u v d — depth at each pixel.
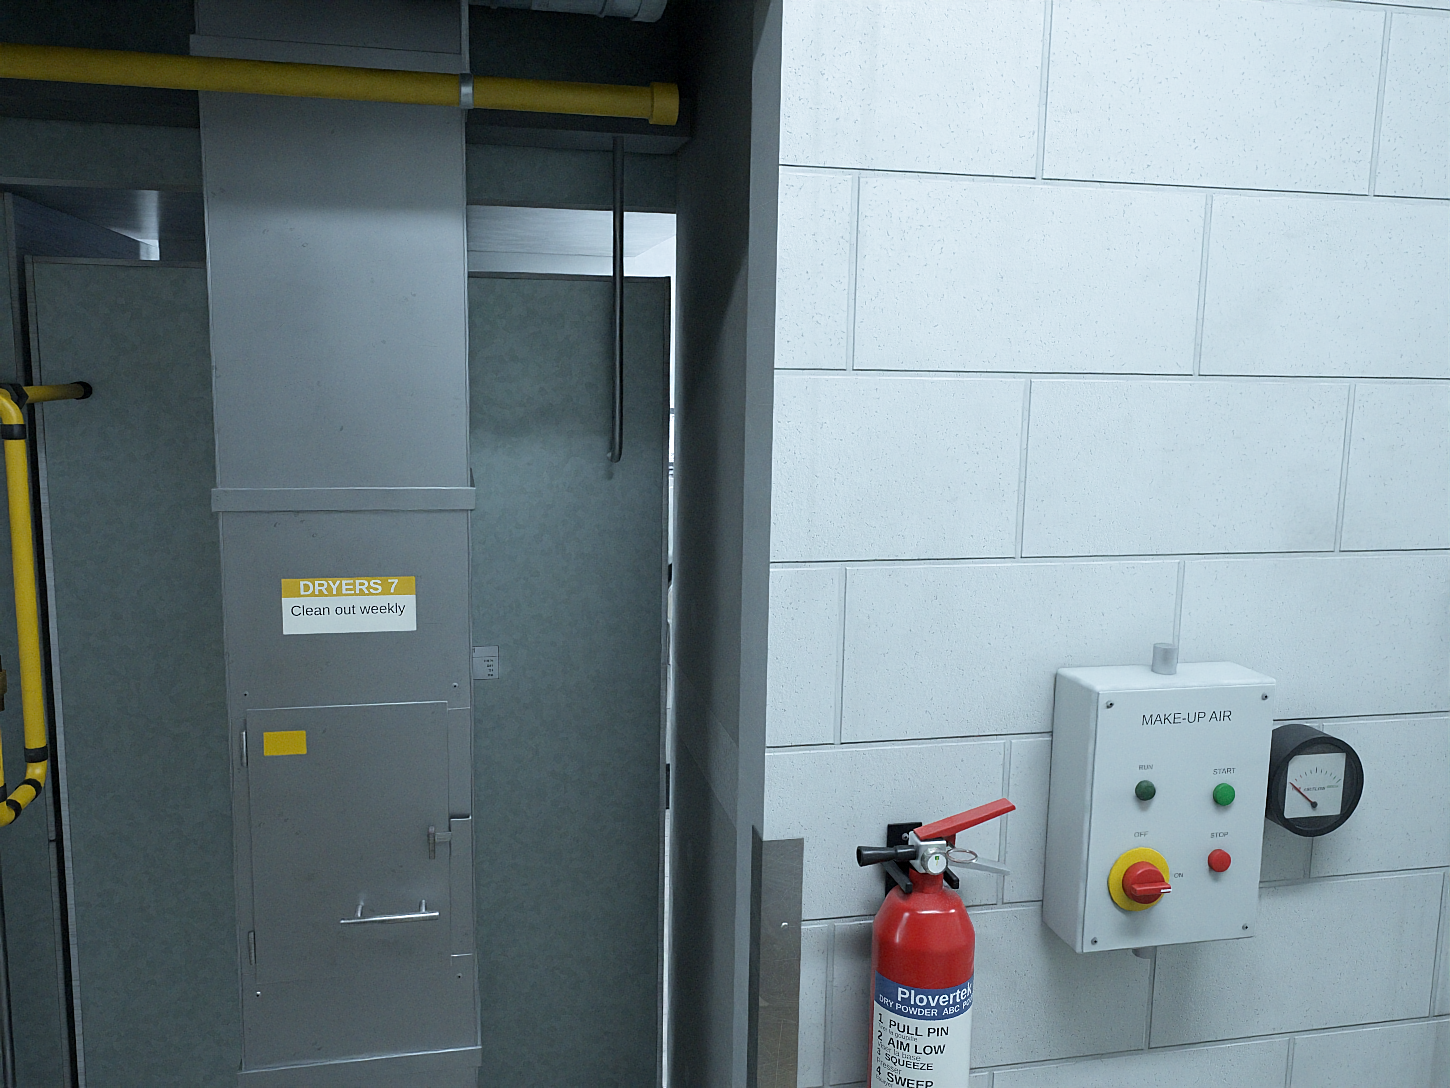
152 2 1.847
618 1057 2.189
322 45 1.400
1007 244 1.254
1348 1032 1.502
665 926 3.885
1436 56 1.328
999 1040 1.395
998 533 1.301
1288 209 1.318
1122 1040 1.432
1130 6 1.245
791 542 1.252
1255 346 1.334
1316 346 1.350
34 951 2.038
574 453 2.010
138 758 1.932
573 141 1.924
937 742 1.322
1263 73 1.287
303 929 1.548
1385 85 1.320
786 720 1.280
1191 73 1.270
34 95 1.674
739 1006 1.419
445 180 1.456
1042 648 1.332
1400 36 1.315
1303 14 1.287
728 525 1.706
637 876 2.145
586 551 2.038
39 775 1.453
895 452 1.261
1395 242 1.352
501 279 1.943
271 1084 1.569
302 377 1.455
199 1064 2.026
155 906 1.972
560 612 2.044
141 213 2.202
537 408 1.986
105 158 1.865
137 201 2.028
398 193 1.447
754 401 1.303
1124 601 1.346
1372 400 1.376
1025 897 1.375
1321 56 1.299
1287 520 1.375
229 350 1.433
